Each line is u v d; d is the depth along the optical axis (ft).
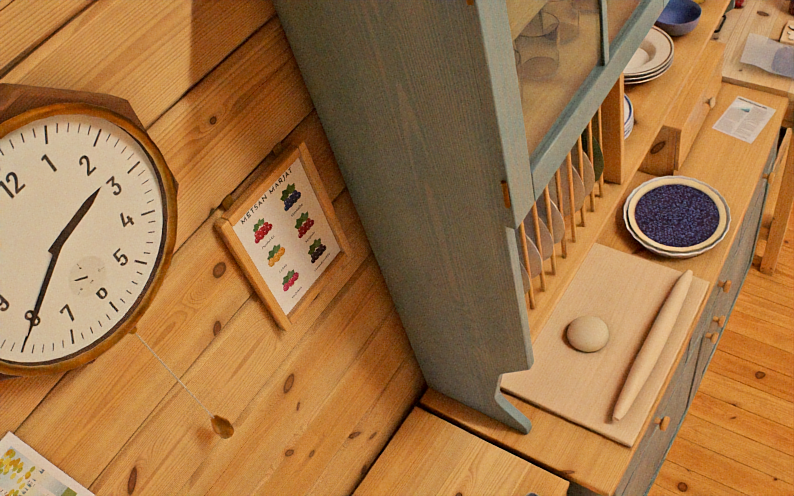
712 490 6.756
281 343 3.678
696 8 5.210
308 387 4.015
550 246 3.793
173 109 2.664
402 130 2.945
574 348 5.027
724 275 5.762
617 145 4.183
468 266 3.484
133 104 2.479
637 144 4.624
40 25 2.074
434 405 5.082
